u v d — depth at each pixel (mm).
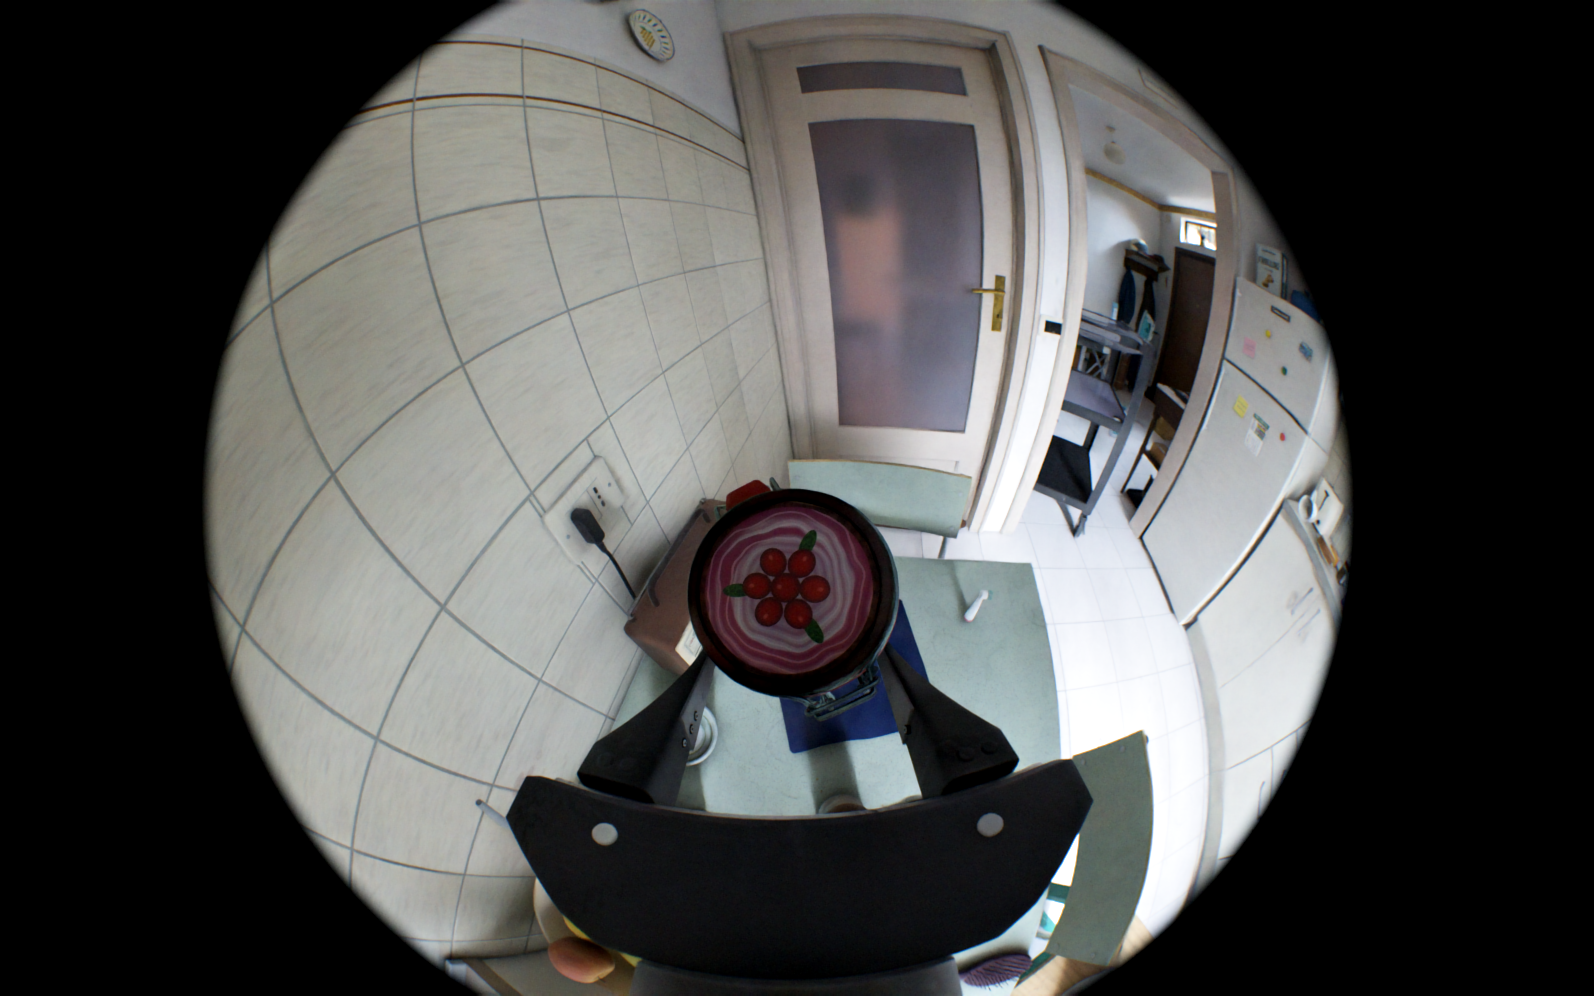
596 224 289
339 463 87
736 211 664
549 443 307
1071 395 1103
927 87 376
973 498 1427
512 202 168
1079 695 775
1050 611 1072
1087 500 1226
